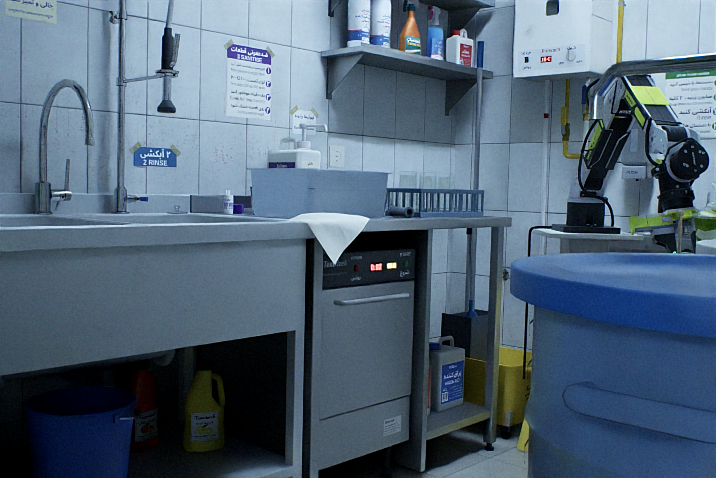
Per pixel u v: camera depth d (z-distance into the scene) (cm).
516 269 52.7
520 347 347.7
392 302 254.4
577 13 303.1
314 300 224.6
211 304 195.9
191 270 190.8
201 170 264.4
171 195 255.2
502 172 351.0
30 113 220.4
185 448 232.0
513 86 345.6
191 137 260.6
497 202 353.3
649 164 299.0
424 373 264.5
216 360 263.6
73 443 181.1
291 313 216.0
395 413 260.2
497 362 297.8
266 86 282.4
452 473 274.8
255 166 281.4
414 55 308.9
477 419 291.8
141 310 181.3
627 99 166.0
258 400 249.0
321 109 303.4
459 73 336.4
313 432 227.8
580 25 302.4
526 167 342.5
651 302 41.3
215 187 269.1
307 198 230.1
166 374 259.4
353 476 269.4
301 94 295.3
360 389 245.8
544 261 57.9
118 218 232.2
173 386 261.7
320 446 235.2
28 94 219.6
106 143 238.2
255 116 279.6
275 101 286.2
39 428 181.7
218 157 269.2
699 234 132.3
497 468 280.3
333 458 239.7
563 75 313.8
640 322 41.8
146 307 182.3
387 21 306.0
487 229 357.5
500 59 349.7
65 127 228.3
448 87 360.5
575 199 196.0
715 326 39.4
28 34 218.4
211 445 232.7
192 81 259.4
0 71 213.5
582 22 301.8
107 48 236.3
